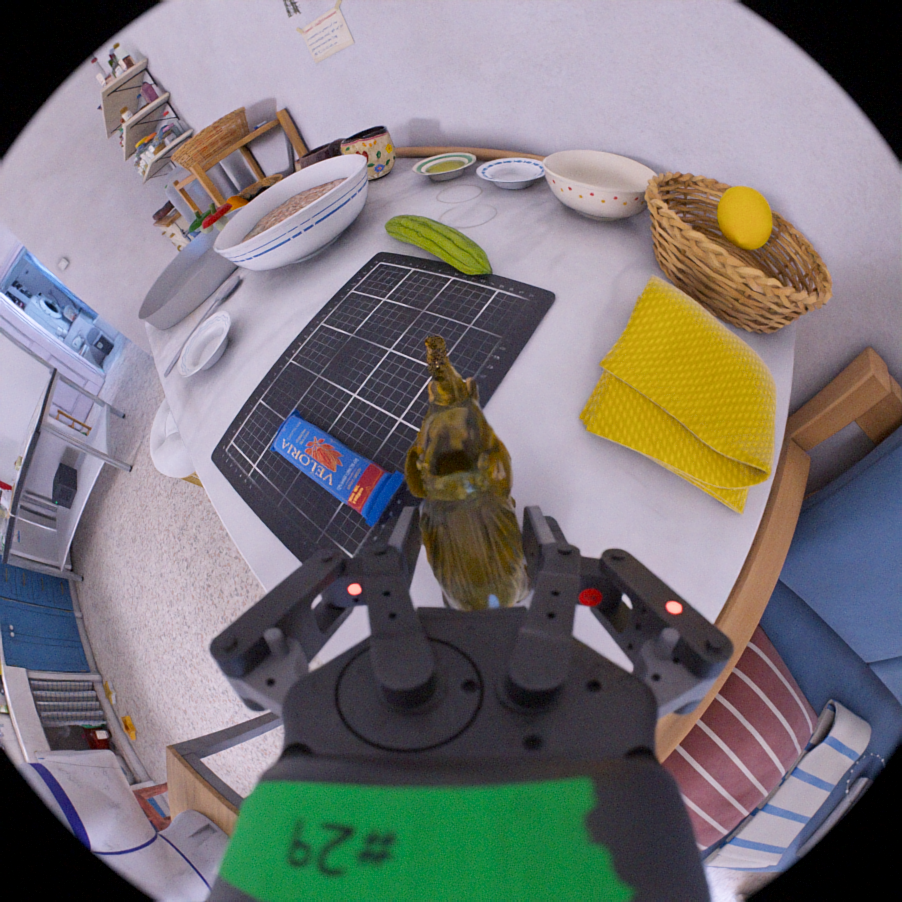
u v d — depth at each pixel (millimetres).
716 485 158
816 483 396
